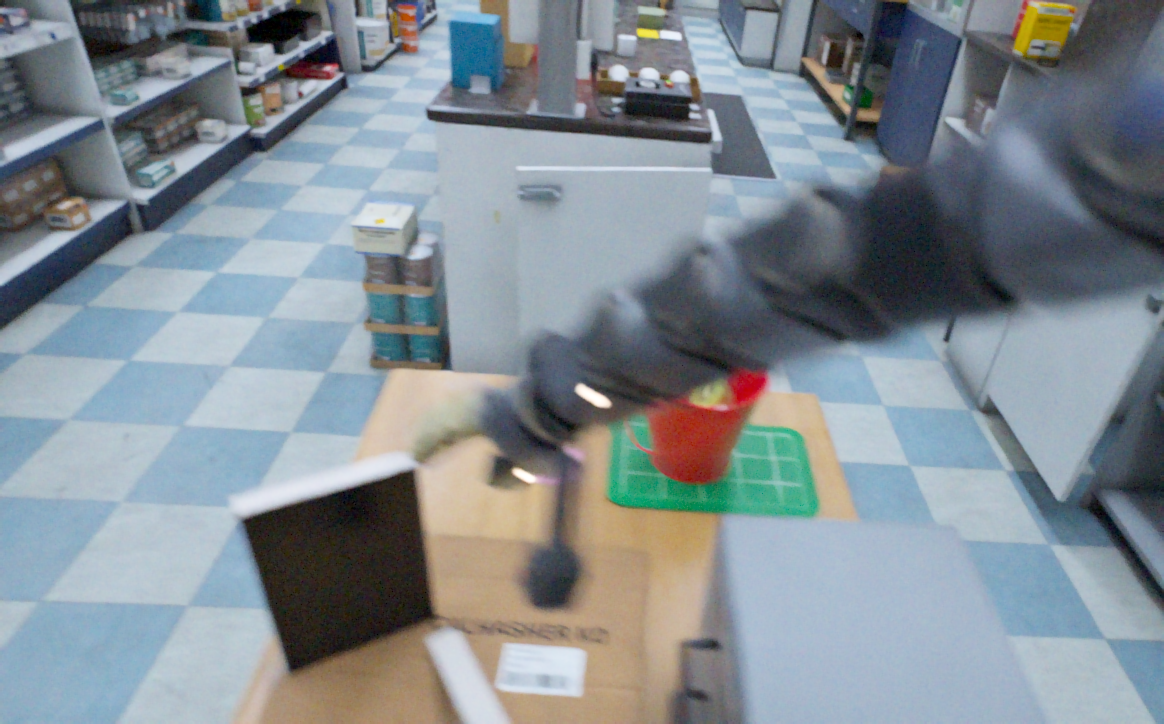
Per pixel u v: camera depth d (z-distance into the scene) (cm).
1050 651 175.5
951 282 21.2
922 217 21.1
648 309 31.5
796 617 54.5
